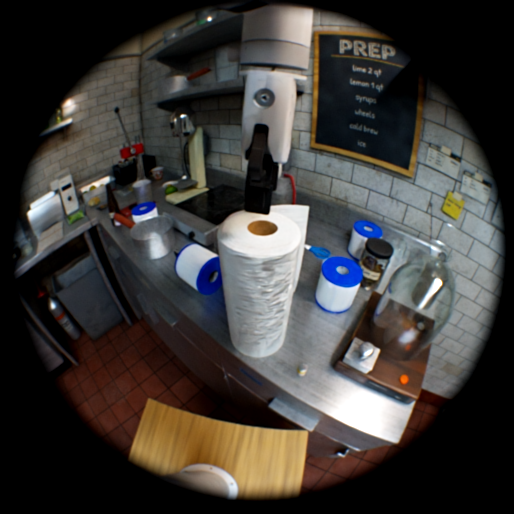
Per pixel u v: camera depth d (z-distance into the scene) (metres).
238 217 0.363
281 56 0.153
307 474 0.686
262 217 0.363
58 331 1.201
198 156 0.996
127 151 0.849
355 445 0.361
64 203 0.972
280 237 0.318
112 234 0.843
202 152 1.004
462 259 0.558
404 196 0.645
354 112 0.602
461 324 0.623
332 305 0.534
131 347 1.320
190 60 0.887
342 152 0.710
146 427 0.327
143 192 0.845
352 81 0.540
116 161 1.459
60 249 1.271
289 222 0.353
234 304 0.366
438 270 0.520
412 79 0.400
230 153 1.068
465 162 0.424
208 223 0.779
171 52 0.716
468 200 0.469
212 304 0.572
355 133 0.642
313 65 0.595
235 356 0.455
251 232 0.359
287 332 0.506
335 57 0.517
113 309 1.389
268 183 0.241
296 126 0.785
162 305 0.692
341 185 0.794
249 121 0.195
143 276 0.675
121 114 1.290
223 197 0.949
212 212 0.837
